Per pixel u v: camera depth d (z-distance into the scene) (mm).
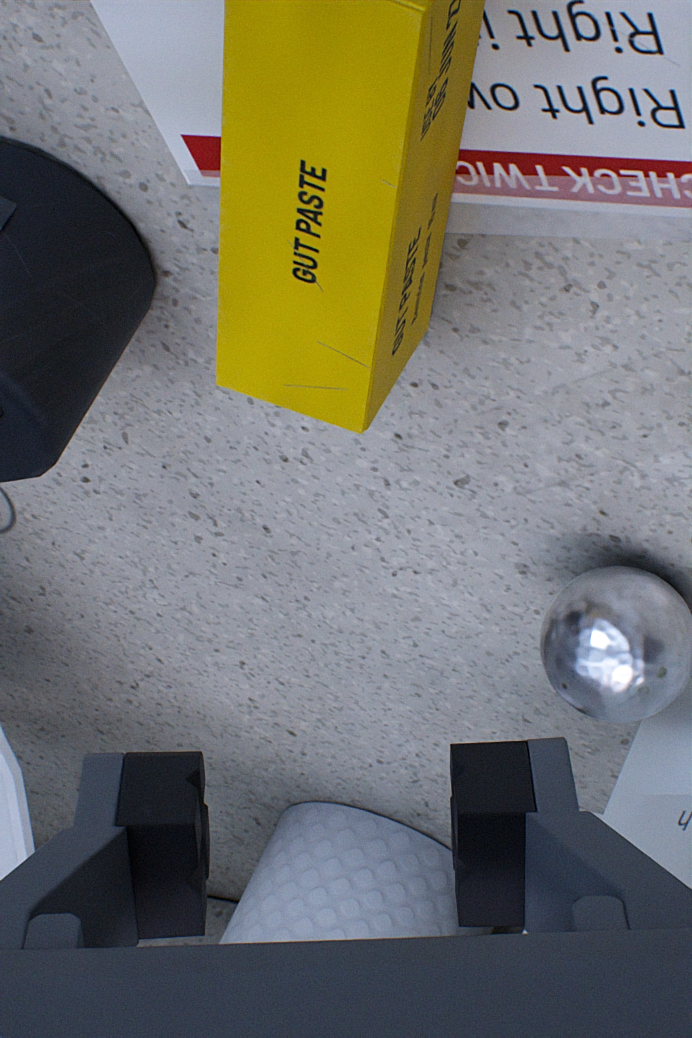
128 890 254
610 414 529
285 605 691
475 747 263
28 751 906
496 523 594
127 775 259
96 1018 210
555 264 489
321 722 756
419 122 413
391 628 673
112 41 488
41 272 523
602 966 214
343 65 399
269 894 799
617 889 236
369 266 449
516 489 576
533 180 466
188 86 490
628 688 559
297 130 421
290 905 789
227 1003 211
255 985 213
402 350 506
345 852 795
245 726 787
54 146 532
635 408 523
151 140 514
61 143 530
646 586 564
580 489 563
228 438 617
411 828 802
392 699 716
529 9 425
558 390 530
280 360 493
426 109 414
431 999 210
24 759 916
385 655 691
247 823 869
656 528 563
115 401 626
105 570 725
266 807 846
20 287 519
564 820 249
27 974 216
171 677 778
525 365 527
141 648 767
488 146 464
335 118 413
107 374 554
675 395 512
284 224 449
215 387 596
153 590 723
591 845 244
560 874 247
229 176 442
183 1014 210
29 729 883
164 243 548
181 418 619
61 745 883
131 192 535
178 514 669
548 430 546
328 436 593
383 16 384
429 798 772
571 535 583
